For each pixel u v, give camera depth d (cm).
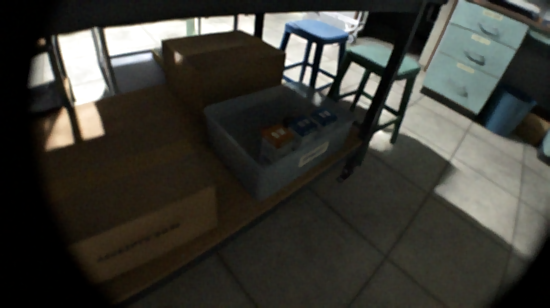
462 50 153.1
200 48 82.0
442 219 90.9
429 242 81.5
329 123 76.2
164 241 43.2
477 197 104.0
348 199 91.9
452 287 68.3
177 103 86.8
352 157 94.7
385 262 73.3
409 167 113.6
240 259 66.8
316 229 79.3
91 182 38.7
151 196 39.6
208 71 70.6
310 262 69.8
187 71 74.9
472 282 70.0
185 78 77.8
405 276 70.1
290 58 198.4
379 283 67.4
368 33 323.9
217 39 91.8
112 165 42.7
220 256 66.3
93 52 149.4
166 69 87.6
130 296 38.0
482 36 142.0
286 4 30.4
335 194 92.8
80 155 42.6
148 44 173.4
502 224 92.4
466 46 150.6
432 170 114.6
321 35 110.3
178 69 79.4
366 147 103.2
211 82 73.4
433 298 65.0
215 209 48.7
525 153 144.4
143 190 40.2
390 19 385.3
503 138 155.2
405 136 134.8
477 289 67.8
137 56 124.1
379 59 97.7
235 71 78.4
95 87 118.7
